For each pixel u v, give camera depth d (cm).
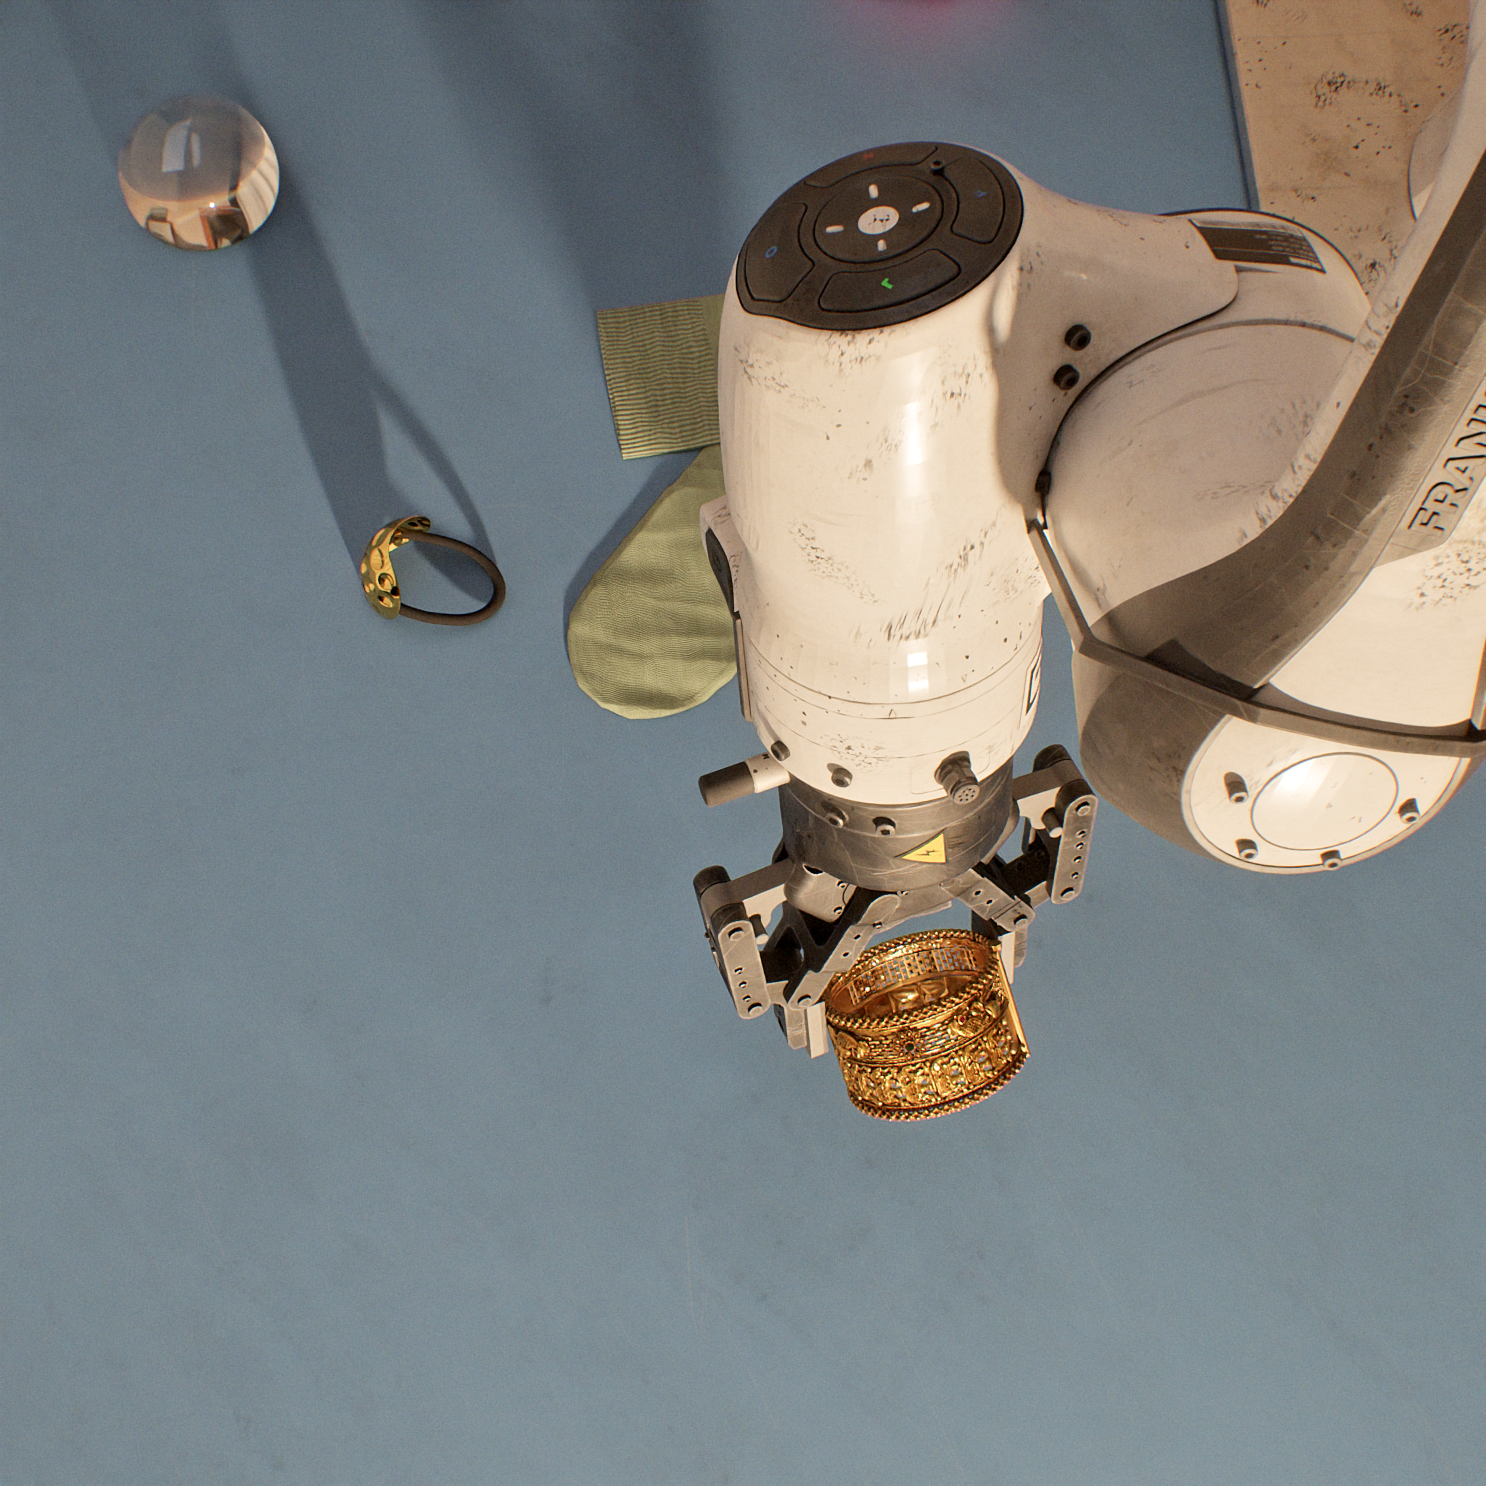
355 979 83.3
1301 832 48.4
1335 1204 81.6
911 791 60.6
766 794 86.3
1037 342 50.8
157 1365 78.3
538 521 90.0
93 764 85.8
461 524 89.9
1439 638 45.4
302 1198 80.4
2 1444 77.2
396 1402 78.1
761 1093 82.3
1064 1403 78.9
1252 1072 83.2
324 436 91.0
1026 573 57.2
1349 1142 82.4
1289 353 50.8
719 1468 77.7
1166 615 47.1
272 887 84.4
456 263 94.0
